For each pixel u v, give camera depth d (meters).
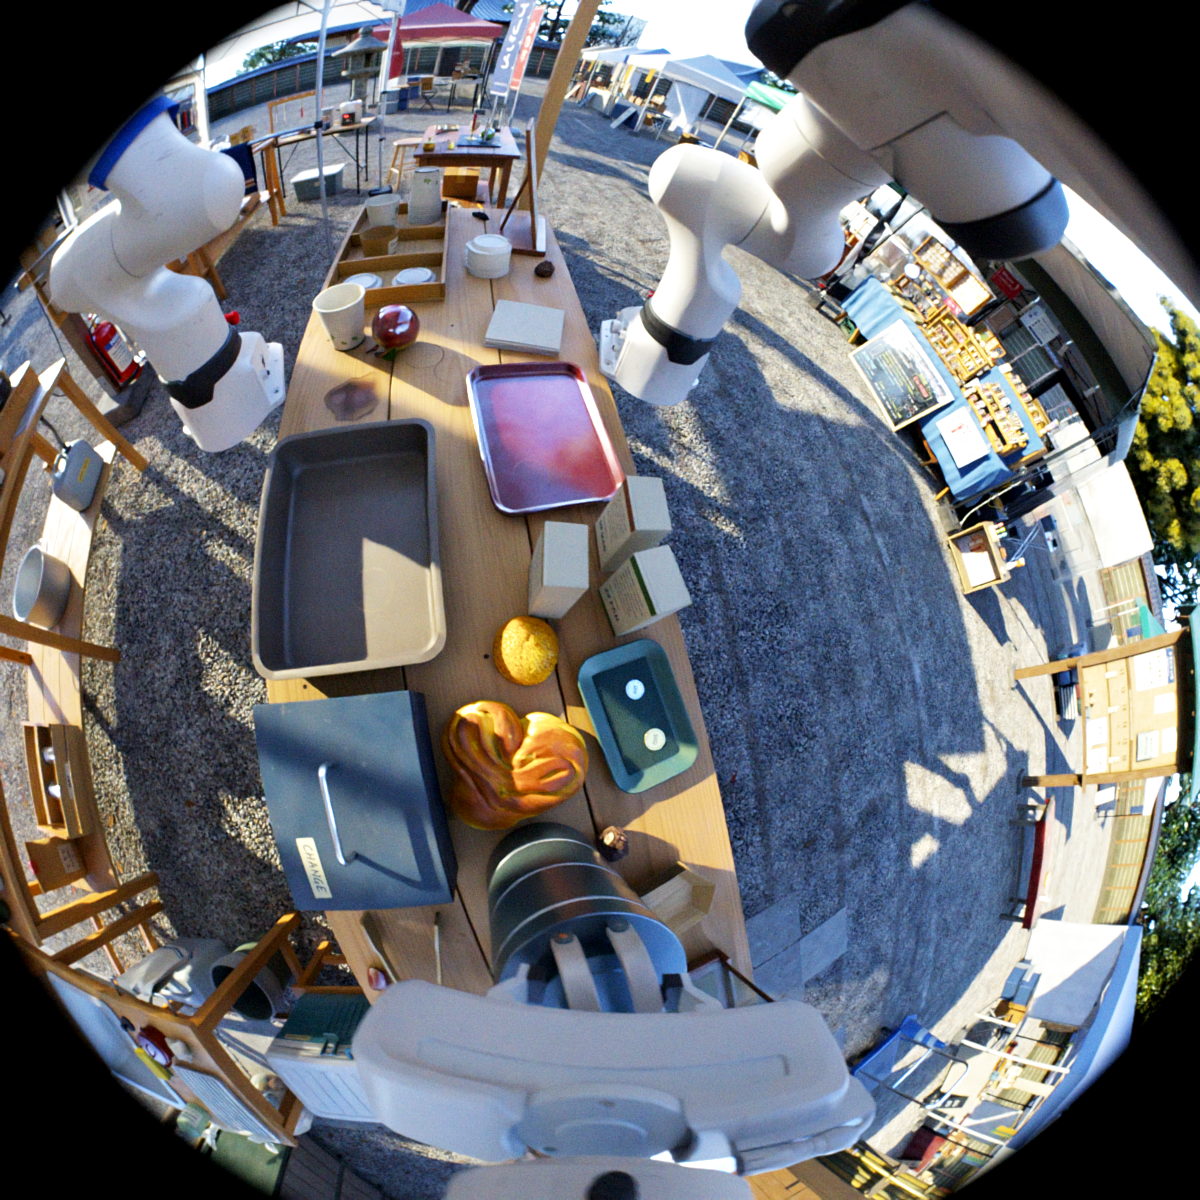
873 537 2.045
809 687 1.616
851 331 2.856
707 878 0.380
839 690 1.676
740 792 1.379
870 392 2.669
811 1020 0.093
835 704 1.631
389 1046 0.067
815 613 1.716
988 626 2.458
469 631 0.417
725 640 1.532
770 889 1.303
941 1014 1.379
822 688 1.619
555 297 0.601
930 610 2.108
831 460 2.128
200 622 0.921
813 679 1.623
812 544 1.852
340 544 0.389
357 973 0.264
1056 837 2.706
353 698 0.290
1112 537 2.858
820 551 1.860
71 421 0.659
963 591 2.338
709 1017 0.108
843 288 2.705
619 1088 0.061
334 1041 0.363
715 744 1.401
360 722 0.287
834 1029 1.159
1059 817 2.813
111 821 0.540
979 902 1.763
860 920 1.389
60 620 0.481
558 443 0.506
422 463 0.443
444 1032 0.086
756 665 1.551
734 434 1.859
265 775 0.244
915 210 1.547
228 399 0.312
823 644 1.698
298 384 0.414
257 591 0.303
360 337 0.446
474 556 0.440
